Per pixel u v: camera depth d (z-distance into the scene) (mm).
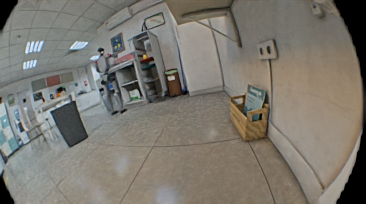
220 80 1618
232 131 649
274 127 409
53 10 651
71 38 1973
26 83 1573
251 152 432
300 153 206
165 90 2102
